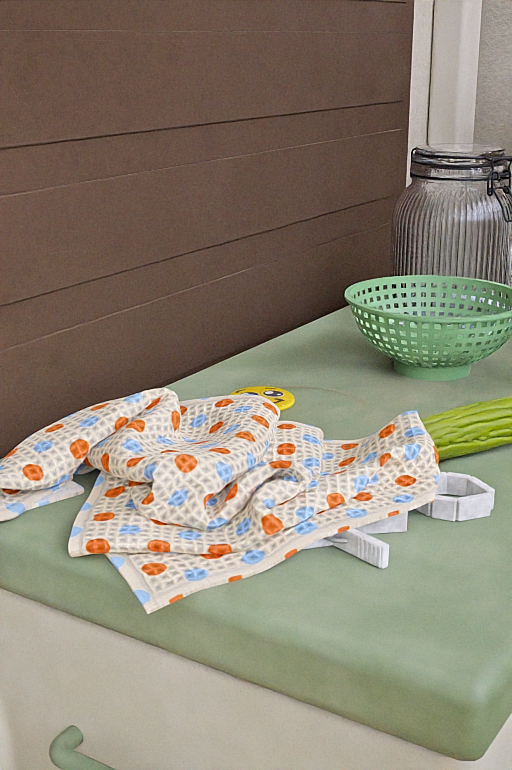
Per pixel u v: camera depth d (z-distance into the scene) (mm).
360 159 1287
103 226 904
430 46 1714
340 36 1193
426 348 917
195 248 1025
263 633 572
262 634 572
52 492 720
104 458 705
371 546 624
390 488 692
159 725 649
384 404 901
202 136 1008
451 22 1681
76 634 668
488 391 934
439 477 704
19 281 830
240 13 1026
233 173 1058
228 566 620
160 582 607
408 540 659
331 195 1240
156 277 985
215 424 778
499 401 792
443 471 763
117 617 631
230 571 614
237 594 595
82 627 663
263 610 580
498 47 1771
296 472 662
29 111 808
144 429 723
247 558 626
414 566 627
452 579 612
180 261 1013
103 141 890
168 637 612
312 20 1142
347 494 665
